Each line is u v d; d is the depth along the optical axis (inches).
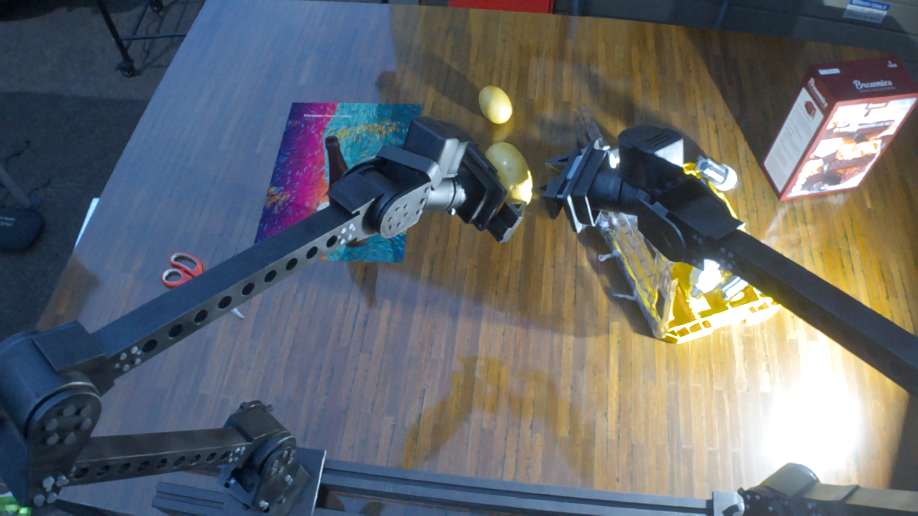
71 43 119.25
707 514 37.80
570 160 33.56
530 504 38.14
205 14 66.26
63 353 19.65
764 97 58.59
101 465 23.29
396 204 28.68
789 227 50.65
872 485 39.53
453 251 49.77
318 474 38.98
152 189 53.49
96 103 109.65
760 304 46.58
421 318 46.74
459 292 47.85
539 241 50.17
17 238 91.19
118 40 106.31
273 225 51.27
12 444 20.39
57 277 90.21
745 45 62.59
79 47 118.44
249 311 47.16
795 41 63.06
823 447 41.06
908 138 55.94
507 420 42.62
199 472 40.78
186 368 44.73
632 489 40.03
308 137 56.28
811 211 51.49
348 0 123.28
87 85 112.34
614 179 32.20
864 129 45.90
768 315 46.45
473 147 35.17
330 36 63.64
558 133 56.18
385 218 28.62
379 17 65.12
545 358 44.96
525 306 47.16
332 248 27.84
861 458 40.54
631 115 57.30
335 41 63.21
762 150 55.05
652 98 58.46
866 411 42.28
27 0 128.34
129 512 39.28
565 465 40.95
